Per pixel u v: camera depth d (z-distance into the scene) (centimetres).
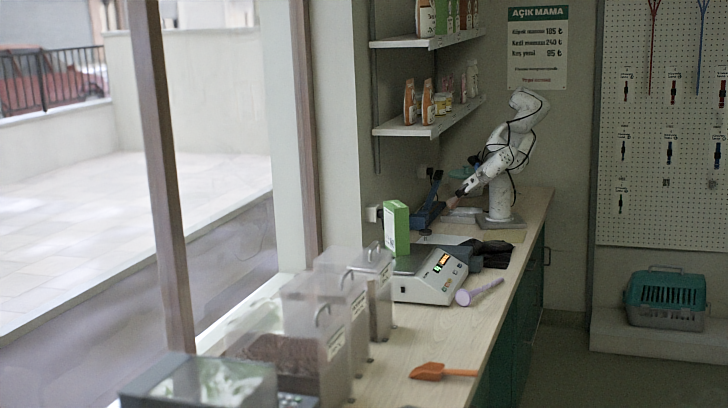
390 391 196.8
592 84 379.8
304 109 288.4
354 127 289.3
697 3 351.7
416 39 287.6
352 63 282.9
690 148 369.1
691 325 370.3
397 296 252.5
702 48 355.9
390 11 321.3
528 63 387.5
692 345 369.7
